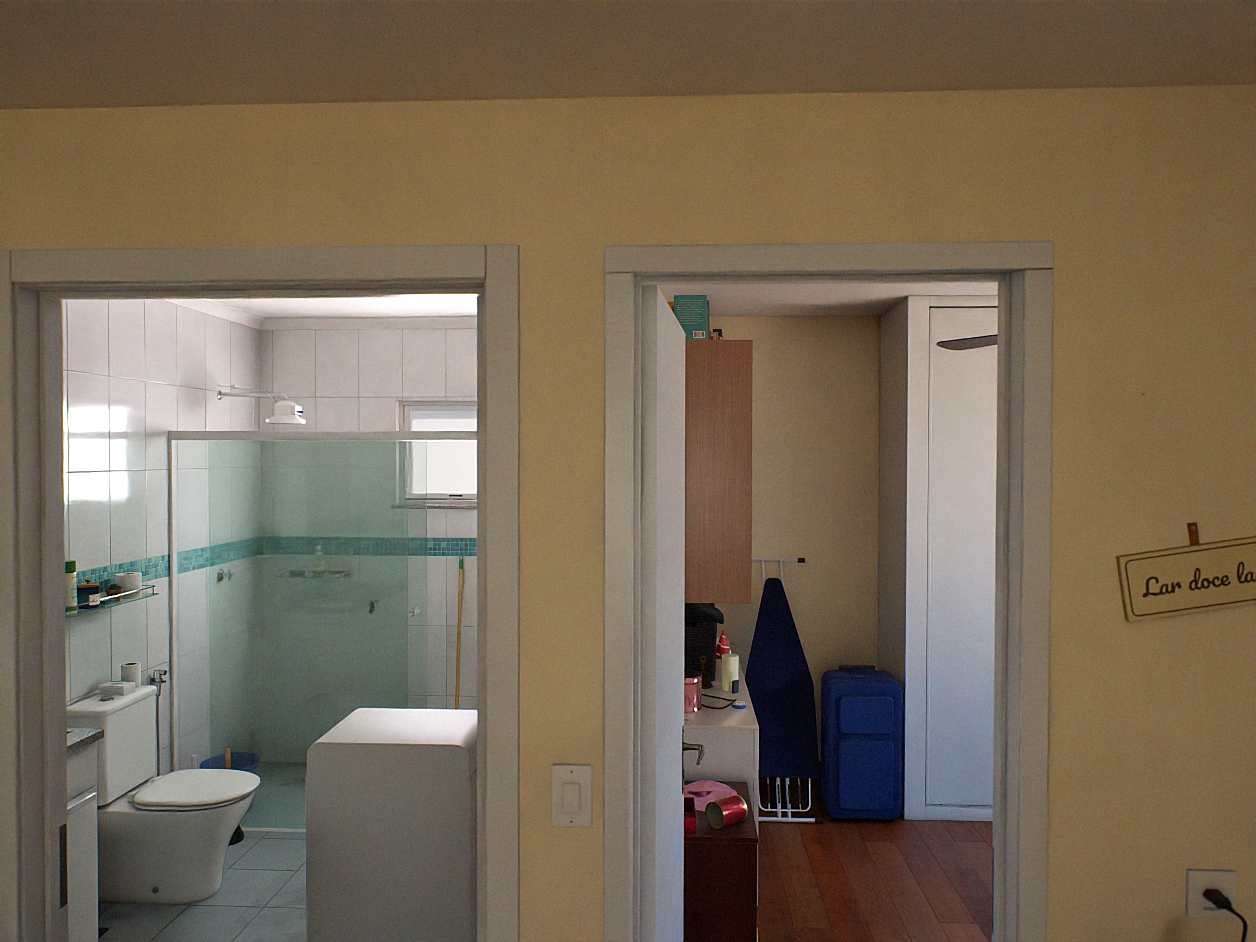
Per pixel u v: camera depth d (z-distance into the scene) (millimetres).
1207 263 1566
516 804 1640
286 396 4590
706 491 2603
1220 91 1559
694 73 1515
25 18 1329
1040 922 1593
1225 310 1565
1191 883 1578
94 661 3632
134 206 1671
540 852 1650
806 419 4895
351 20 1333
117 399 3776
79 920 2910
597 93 1600
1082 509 1585
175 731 4192
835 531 4897
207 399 4496
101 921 3352
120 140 1670
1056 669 1593
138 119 1667
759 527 4920
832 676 4336
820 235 1602
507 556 1632
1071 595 1589
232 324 4745
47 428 1749
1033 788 1590
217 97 1622
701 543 2606
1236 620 1574
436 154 1637
